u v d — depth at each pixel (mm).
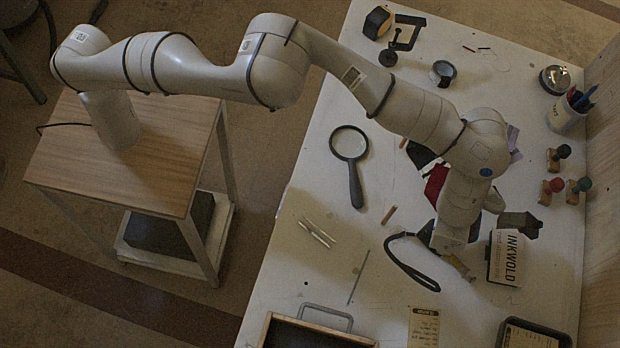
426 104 582
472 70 1093
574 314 862
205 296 1710
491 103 1057
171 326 1653
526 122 1044
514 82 1091
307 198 922
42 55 2101
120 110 906
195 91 621
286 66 536
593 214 927
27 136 1918
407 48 1026
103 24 2202
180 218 982
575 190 946
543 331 823
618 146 896
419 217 924
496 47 1133
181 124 1067
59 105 1064
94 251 1741
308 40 558
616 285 777
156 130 1055
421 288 865
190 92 633
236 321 1682
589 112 956
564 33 2446
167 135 1052
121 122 936
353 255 882
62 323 1617
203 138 1056
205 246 1637
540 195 951
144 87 667
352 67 576
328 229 899
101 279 1699
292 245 881
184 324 1661
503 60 1117
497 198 755
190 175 1016
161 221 1557
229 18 2267
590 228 923
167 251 1547
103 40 767
